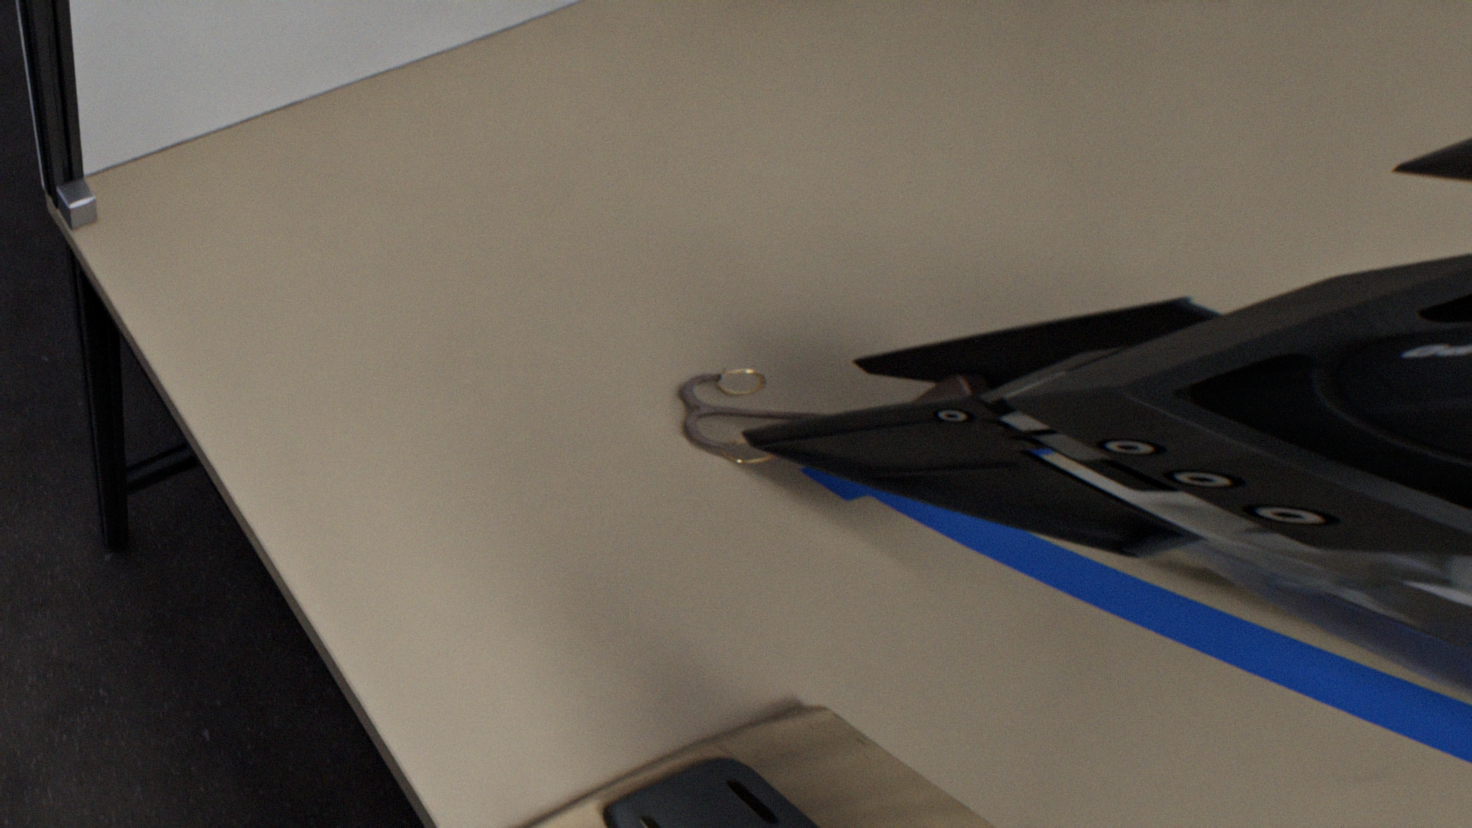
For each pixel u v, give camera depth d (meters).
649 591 0.481
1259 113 0.648
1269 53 0.674
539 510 0.514
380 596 0.488
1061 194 0.629
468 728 0.444
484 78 0.770
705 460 0.528
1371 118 0.637
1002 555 0.492
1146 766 0.443
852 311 0.588
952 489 0.459
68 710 1.187
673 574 0.486
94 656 1.229
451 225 0.662
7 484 1.410
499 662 0.463
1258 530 0.420
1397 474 0.414
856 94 0.708
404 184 0.693
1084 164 0.641
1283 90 0.656
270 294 0.632
